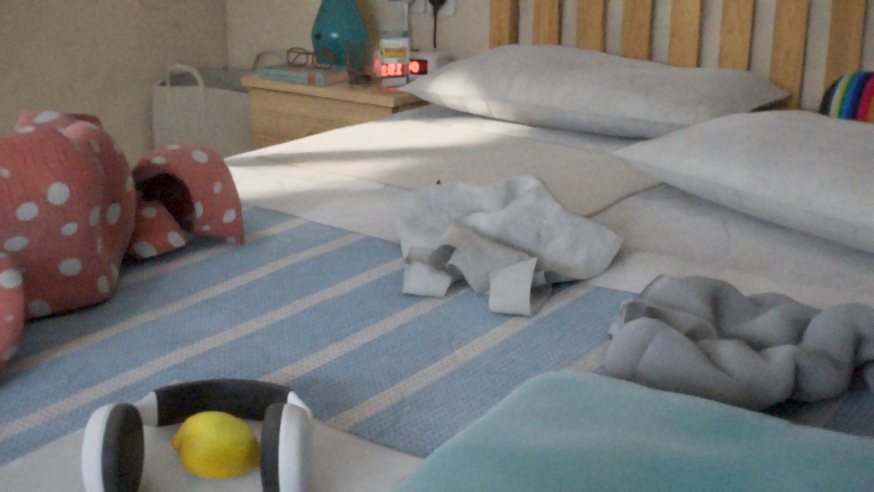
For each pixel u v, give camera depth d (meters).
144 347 1.138
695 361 0.956
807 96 2.269
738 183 1.539
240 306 1.247
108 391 1.041
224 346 1.142
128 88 2.930
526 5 2.594
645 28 2.404
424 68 2.544
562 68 2.212
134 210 1.346
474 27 2.691
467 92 2.166
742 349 0.980
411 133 2.102
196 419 0.868
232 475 0.869
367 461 0.911
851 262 1.416
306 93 2.548
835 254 1.445
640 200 1.682
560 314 1.234
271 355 1.126
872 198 1.379
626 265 1.384
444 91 2.192
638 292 1.295
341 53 2.688
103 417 0.821
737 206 1.568
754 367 0.963
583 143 2.037
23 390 1.047
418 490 0.682
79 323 1.202
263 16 3.078
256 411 0.970
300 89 2.555
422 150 1.973
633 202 1.672
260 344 1.150
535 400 0.807
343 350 1.141
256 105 2.666
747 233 1.531
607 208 1.636
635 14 2.409
